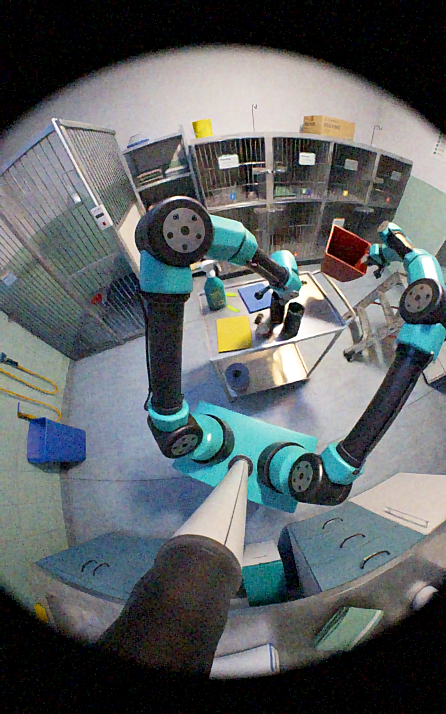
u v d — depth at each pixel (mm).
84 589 312
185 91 606
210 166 1366
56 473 1251
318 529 737
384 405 271
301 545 639
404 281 911
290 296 493
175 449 433
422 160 571
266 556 759
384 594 186
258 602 538
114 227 897
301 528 819
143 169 1256
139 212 1376
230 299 933
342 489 312
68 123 296
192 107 768
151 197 1569
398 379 256
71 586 301
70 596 267
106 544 808
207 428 540
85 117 559
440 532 224
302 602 264
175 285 263
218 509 123
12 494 712
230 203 1341
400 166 833
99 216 768
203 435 485
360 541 474
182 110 781
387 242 366
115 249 2022
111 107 572
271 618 242
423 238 1101
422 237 1108
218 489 194
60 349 1749
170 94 610
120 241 986
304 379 1352
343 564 385
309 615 223
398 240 313
